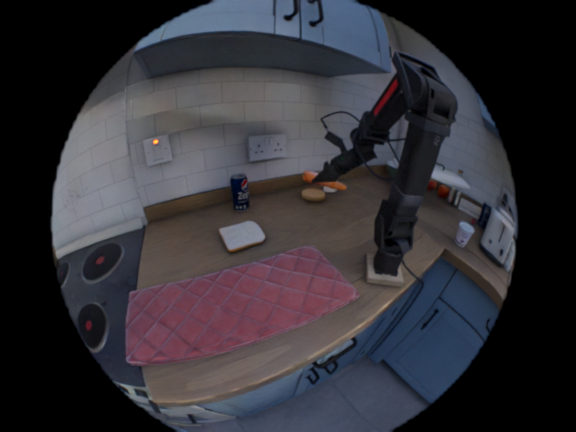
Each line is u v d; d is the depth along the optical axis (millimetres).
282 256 434
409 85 197
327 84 685
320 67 523
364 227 576
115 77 287
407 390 687
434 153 236
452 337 465
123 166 476
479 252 431
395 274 372
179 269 414
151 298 310
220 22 200
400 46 700
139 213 575
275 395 522
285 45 329
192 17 161
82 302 264
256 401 472
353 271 418
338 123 808
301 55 405
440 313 529
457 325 446
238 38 266
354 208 686
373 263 414
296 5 197
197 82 475
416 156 246
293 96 653
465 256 426
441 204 753
